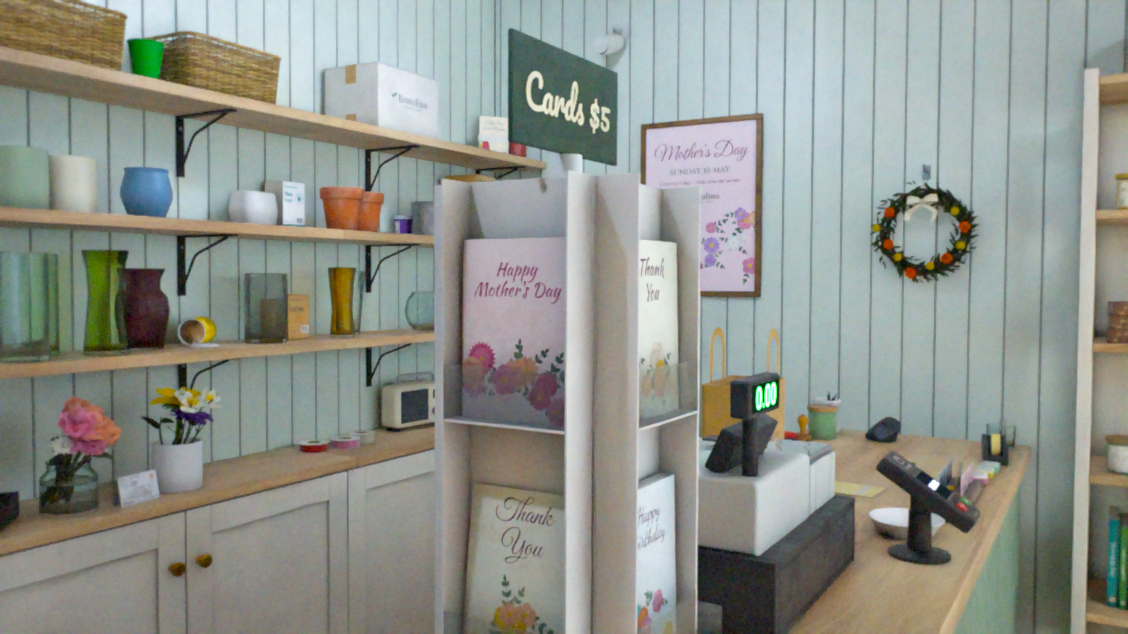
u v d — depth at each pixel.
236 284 2.599
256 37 2.640
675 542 0.904
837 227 2.965
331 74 2.825
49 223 1.901
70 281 2.184
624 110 3.359
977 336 2.755
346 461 2.572
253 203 2.457
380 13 3.084
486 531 0.847
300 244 2.801
